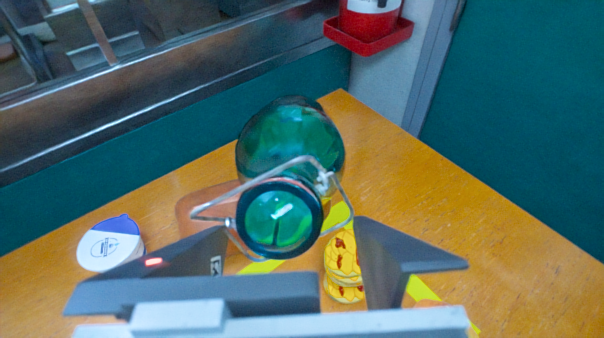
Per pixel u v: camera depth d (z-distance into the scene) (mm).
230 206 503
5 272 537
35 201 745
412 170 660
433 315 78
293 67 998
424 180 642
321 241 559
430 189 626
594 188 715
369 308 147
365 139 726
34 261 549
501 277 506
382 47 838
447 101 921
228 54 836
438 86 921
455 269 88
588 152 691
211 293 81
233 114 962
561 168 754
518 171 847
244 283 83
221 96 896
